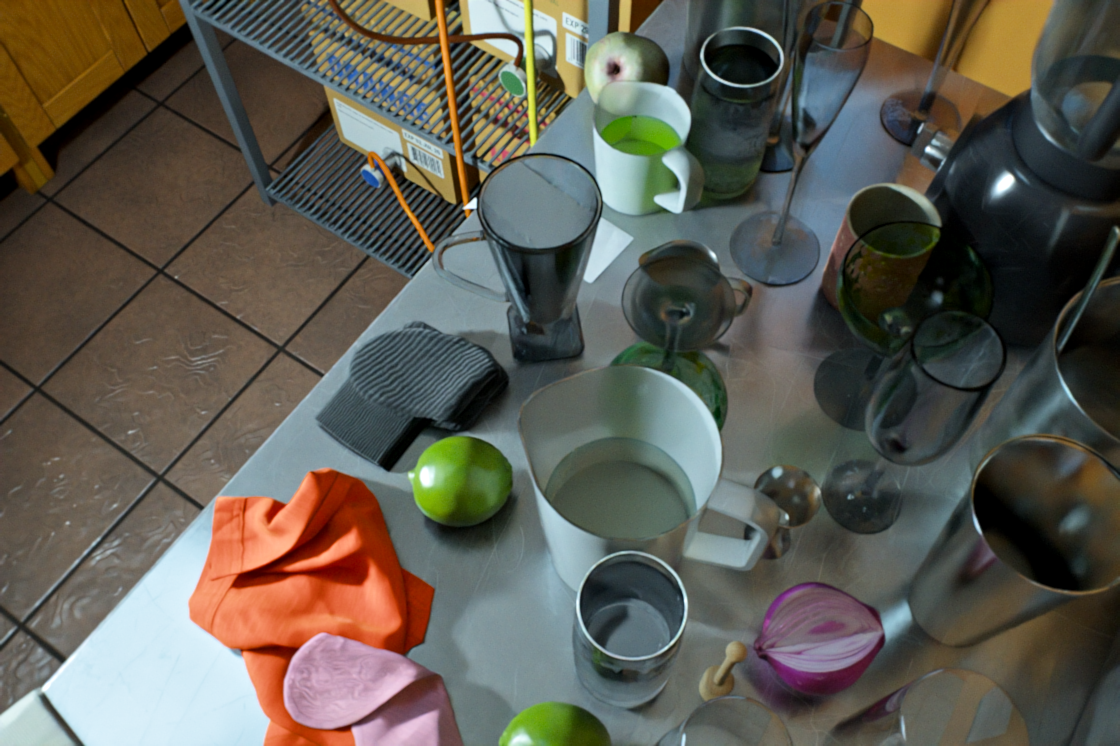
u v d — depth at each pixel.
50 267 1.952
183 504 1.718
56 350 1.864
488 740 0.673
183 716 0.681
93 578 1.657
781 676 0.659
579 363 0.809
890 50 0.970
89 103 2.117
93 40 1.956
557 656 0.699
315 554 0.714
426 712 0.671
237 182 2.050
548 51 1.436
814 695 0.657
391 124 1.849
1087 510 0.603
